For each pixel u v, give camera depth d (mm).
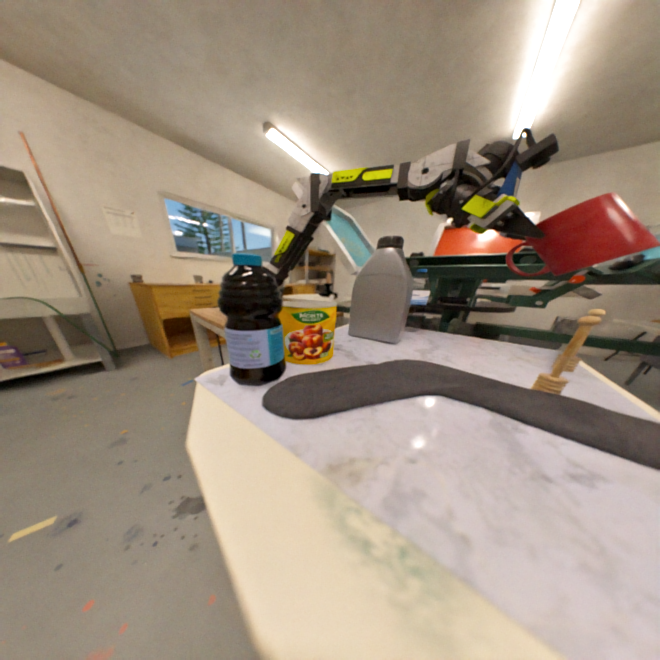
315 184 398
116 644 393
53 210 1422
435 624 61
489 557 75
